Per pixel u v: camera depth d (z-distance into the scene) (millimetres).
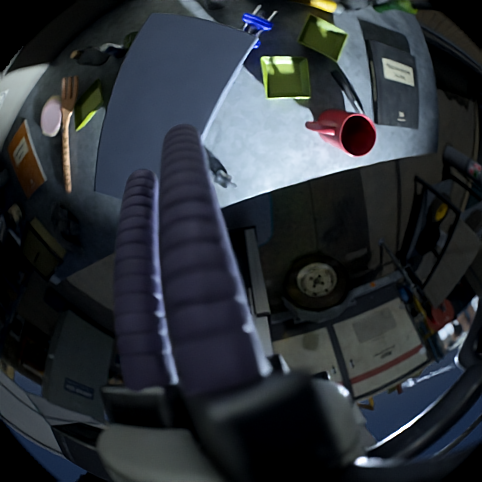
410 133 317
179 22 68
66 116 195
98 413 1550
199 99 127
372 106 284
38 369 2504
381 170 1270
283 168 386
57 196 325
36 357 2835
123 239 56
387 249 1730
